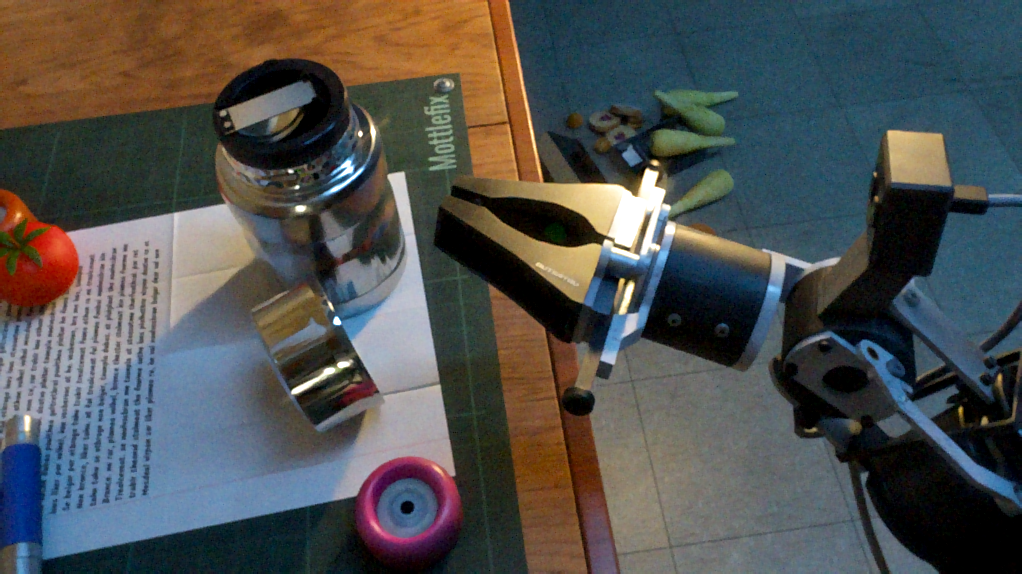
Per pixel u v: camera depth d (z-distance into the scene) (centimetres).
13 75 69.4
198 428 50.3
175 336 54.0
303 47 69.8
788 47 199.3
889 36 200.0
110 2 74.3
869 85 191.1
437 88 65.7
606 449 144.8
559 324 36.6
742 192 175.2
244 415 50.7
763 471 141.4
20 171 62.8
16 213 56.5
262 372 52.3
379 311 54.4
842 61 195.9
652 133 173.7
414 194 59.9
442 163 61.4
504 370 52.0
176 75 68.5
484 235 37.4
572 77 196.7
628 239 39.3
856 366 35.4
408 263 56.5
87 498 48.1
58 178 62.3
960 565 37.3
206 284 56.2
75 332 54.5
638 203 41.5
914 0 206.9
